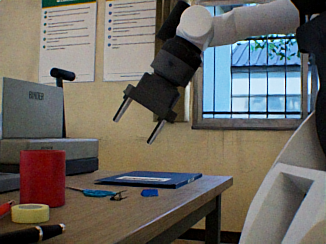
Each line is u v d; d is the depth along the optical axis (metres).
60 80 1.460
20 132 1.182
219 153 3.382
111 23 3.718
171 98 0.851
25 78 4.020
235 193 3.331
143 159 3.595
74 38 3.839
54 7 3.922
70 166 1.220
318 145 0.463
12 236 0.450
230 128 3.337
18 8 4.075
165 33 0.865
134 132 3.628
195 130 3.452
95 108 3.758
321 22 0.397
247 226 0.438
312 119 0.463
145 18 3.611
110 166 3.696
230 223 3.338
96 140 1.373
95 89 3.763
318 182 0.341
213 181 1.156
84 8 3.813
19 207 0.607
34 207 0.621
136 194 0.892
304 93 3.233
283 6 0.816
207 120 3.484
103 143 3.724
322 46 0.402
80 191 0.917
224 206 3.357
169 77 0.848
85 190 0.900
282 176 0.432
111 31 3.715
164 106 0.850
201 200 0.910
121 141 3.667
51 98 1.329
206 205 1.121
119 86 3.686
